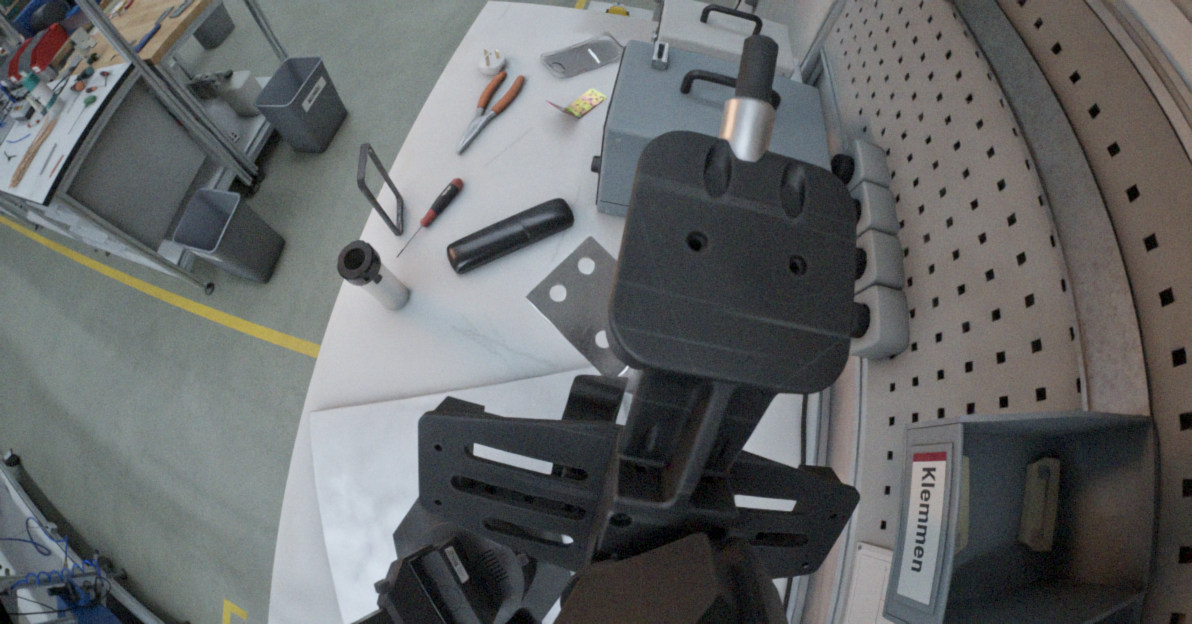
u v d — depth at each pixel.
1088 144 0.175
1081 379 0.166
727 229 0.075
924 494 0.148
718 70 0.480
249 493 1.142
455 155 0.630
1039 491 0.156
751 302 0.072
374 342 0.520
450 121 0.654
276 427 1.245
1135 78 0.123
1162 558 0.073
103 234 0.847
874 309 0.400
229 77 1.329
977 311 0.292
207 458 1.156
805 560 0.125
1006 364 0.247
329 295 1.440
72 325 1.214
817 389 0.069
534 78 0.700
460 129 0.649
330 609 0.387
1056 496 0.154
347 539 0.411
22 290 1.200
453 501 0.127
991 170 0.285
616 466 0.093
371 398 0.494
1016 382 0.233
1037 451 0.170
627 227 0.075
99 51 0.840
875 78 0.501
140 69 0.781
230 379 1.279
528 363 0.528
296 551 0.409
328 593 0.395
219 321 1.352
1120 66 0.134
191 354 1.287
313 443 0.447
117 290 1.326
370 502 0.432
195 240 1.206
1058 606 0.098
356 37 1.966
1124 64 0.130
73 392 1.101
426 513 0.428
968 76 0.310
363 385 0.499
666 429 0.088
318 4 2.104
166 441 1.142
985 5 0.259
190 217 1.160
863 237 0.443
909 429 0.175
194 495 1.092
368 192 0.459
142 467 1.077
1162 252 0.117
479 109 0.653
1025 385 0.223
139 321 1.294
